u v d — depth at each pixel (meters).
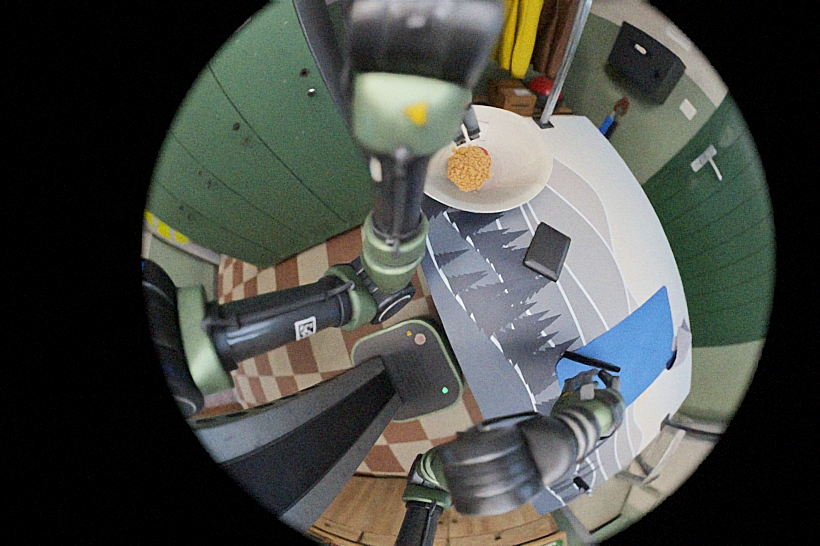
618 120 0.679
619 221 0.456
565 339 0.377
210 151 0.195
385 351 0.820
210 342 0.052
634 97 0.527
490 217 0.450
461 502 0.061
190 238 0.321
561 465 0.077
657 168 0.631
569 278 0.413
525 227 0.444
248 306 0.113
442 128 0.102
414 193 0.160
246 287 1.119
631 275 0.414
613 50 0.358
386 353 0.818
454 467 0.086
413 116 0.088
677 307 0.382
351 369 0.614
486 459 0.087
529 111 0.932
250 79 0.139
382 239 0.202
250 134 0.301
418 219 0.208
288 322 0.148
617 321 0.383
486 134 0.437
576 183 0.484
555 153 0.512
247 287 1.119
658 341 0.356
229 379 0.061
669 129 0.430
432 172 0.400
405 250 0.210
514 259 0.424
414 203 0.172
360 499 0.426
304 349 1.026
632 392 0.321
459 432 0.145
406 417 0.731
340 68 0.464
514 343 0.378
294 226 0.862
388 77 0.074
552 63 0.436
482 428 0.132
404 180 0.130
